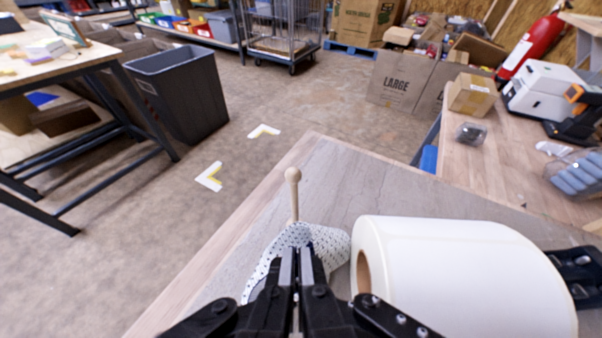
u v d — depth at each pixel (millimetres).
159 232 1107
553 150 603
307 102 2150
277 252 192
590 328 168
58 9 3373
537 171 553
